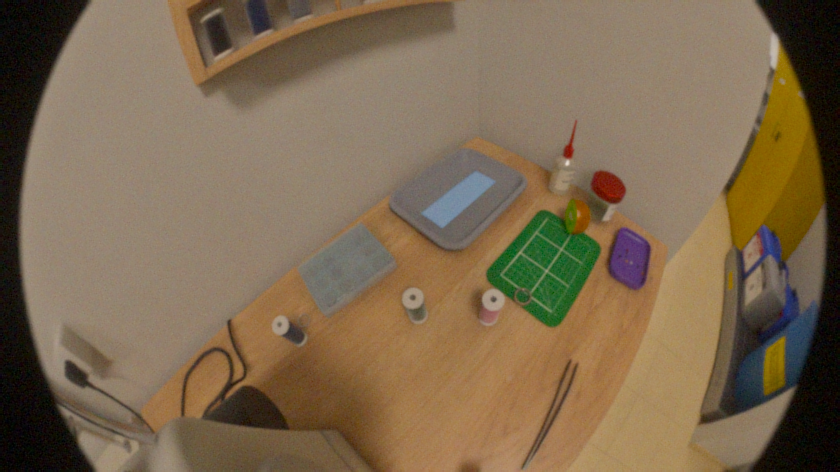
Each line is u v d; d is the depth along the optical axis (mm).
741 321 554
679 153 265
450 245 375
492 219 396
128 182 153
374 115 390
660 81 228
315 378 291
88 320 114
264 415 180
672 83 211
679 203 306
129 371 191
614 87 303
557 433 215
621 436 611
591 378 249
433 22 349
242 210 307
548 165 522
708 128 193
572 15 270
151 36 94
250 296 382
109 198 134
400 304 352
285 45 230
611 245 366
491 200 452
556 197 446
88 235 112
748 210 787
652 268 324
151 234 204
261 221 340
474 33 421
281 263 405
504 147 590
